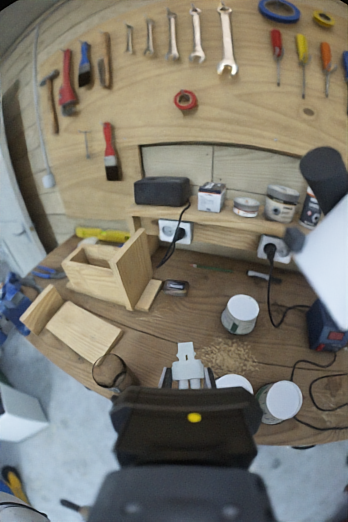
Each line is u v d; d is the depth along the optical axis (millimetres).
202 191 430
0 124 348
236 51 193
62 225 929
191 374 160
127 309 495
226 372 368
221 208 482
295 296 526
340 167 65
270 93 260
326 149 73
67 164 598
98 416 882
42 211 910
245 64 218
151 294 538
